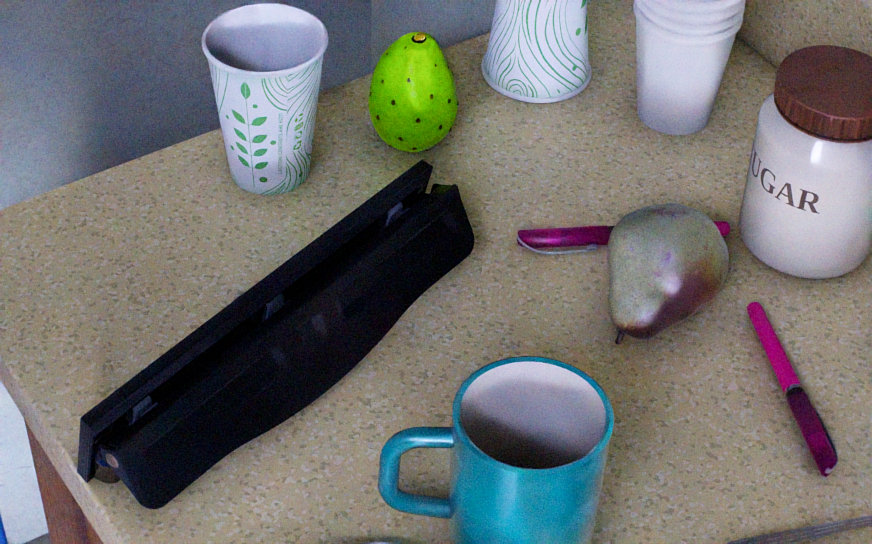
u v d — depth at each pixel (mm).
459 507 888
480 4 1629
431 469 961
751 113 1213
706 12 1108
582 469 846
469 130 1187
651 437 984
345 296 1007
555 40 1184
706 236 1013
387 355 1025
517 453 943
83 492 951
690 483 959
